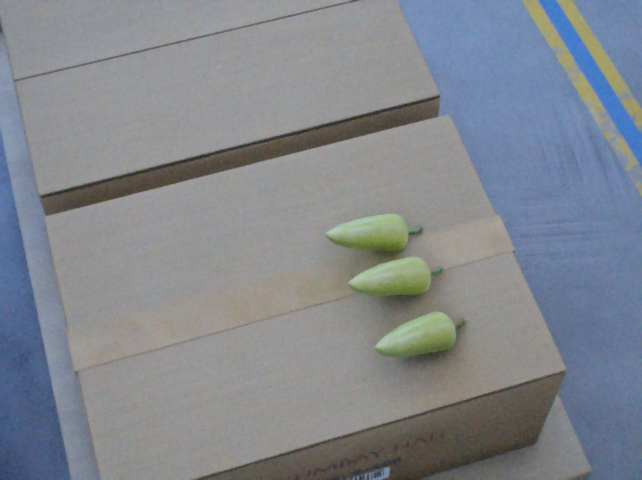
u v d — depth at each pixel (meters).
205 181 1.282
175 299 1.205
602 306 1.642
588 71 1.863
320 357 1.169
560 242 1.698
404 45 1.382
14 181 1.537
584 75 1.859
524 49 1.890
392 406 1.141
